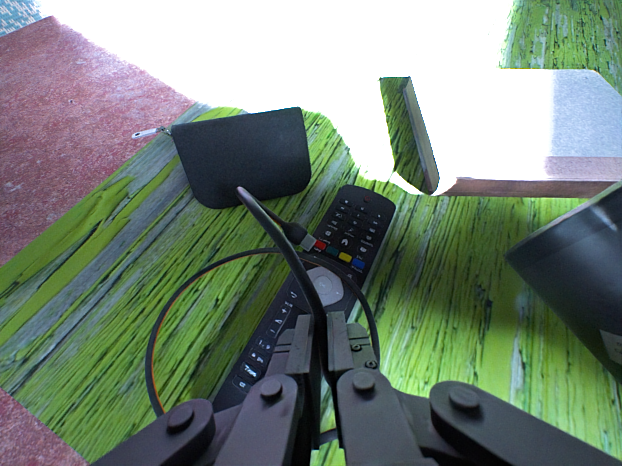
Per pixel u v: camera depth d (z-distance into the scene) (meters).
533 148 0.227
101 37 0.387
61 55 0.361
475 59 0.348
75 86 0.324
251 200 0.101
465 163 0.219
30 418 0.154
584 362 0.165
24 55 0.361
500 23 0.399
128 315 0.181
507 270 0.197
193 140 0.192
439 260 0.201
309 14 0.420
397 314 0.180
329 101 0.304
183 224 0.219
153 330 0.171
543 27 0.391
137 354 0.168
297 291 0.166
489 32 0.385
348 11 0.425
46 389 0.159
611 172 0.213
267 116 0.196
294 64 0.345
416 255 0.203
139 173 0.248
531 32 0.384
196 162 0.199
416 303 0.184
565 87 0.272
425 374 0.162
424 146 0.252
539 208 0.225
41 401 0.156
